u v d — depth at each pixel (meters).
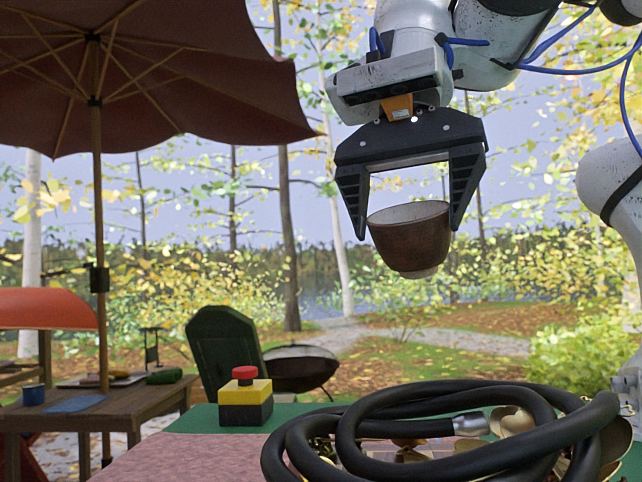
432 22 0.505
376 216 0.473
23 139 3.039
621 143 0.648
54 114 2.914
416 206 0.480
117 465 0.601
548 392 0.424
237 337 1.922
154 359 4.080
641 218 0.615
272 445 0.389
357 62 0.515
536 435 0.316
